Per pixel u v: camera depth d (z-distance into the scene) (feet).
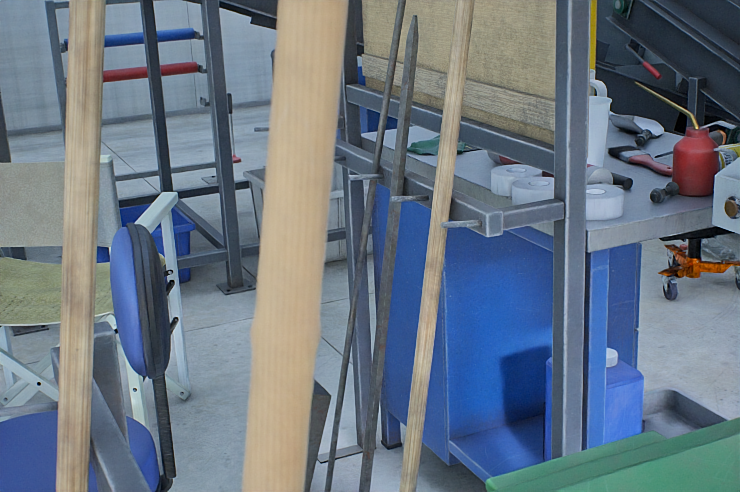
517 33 6.060
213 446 9.264
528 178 6.300
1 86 22.813
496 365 7.923
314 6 1.400
